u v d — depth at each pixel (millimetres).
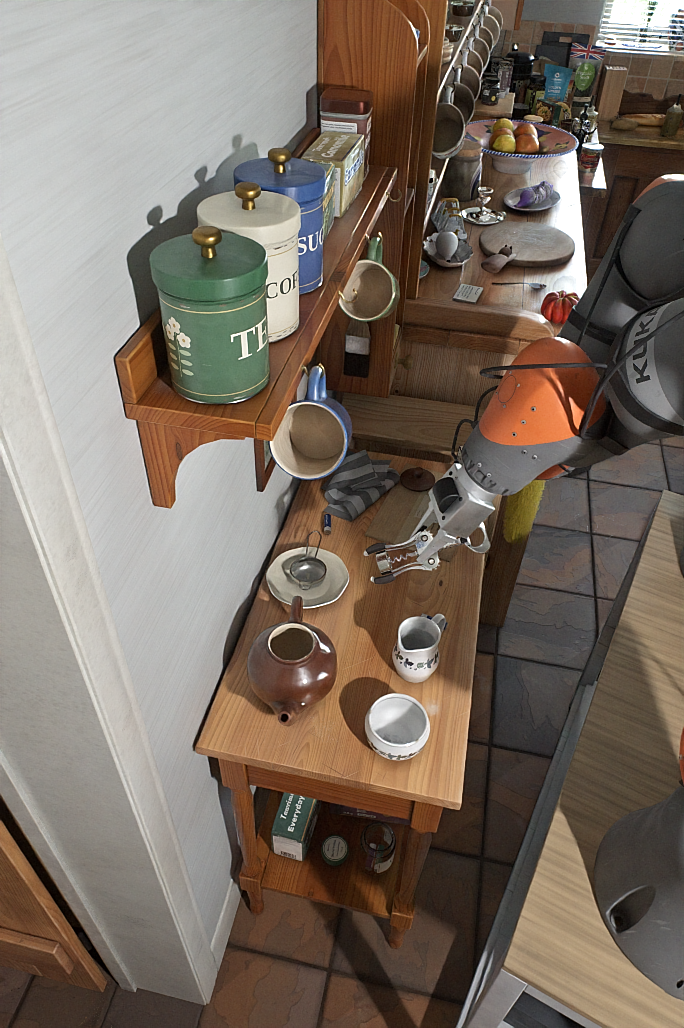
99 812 934
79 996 1526
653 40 3685
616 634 1247
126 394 685
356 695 1182
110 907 1199
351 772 1084
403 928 1505
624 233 940
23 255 510
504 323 1599
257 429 681
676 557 1389
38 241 525
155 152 679
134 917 1208
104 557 714
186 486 908
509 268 1890
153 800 957
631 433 856
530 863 1609
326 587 1342
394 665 1197
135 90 625
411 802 1142
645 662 1205
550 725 2034
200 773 1195
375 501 1533
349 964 1585
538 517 2669
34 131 500
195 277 610
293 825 1499
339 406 809
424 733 1068
